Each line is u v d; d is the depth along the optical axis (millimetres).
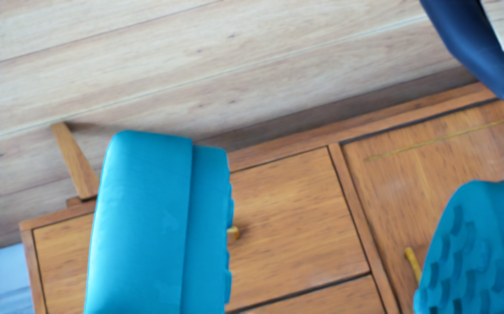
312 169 1638
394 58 1881
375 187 1618
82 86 1702
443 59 1929
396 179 1621
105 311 75
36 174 1898
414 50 1876
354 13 1728
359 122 1735
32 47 1581
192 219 84
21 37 1554
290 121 1976
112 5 1546
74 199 1719
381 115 1737
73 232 1626
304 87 1885
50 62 1625
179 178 86
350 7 1710
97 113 1781
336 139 1659
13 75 1628
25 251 1618
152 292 77
